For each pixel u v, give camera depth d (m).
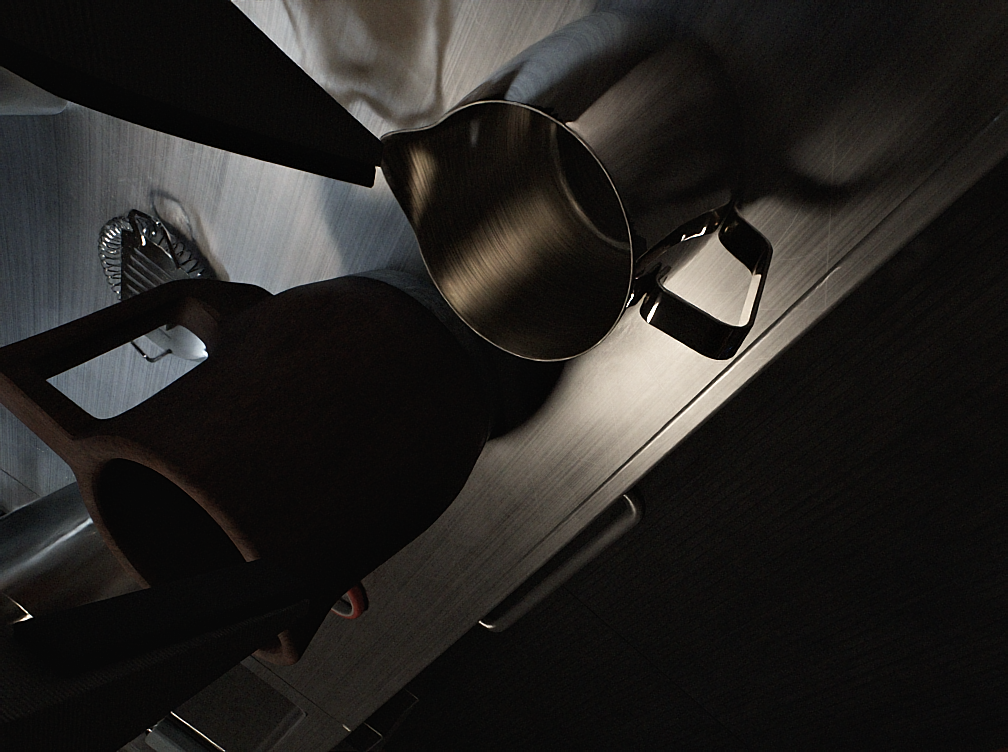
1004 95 0.258
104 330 0.327
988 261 0.985
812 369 1.168
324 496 0.316
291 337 0.335
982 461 1.154
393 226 0.386
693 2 0.276
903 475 1.220
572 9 0.293
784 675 1.627
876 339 1.103
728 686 1.726
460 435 0.374
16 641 0.074
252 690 1.051
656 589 1.617
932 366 1.094
